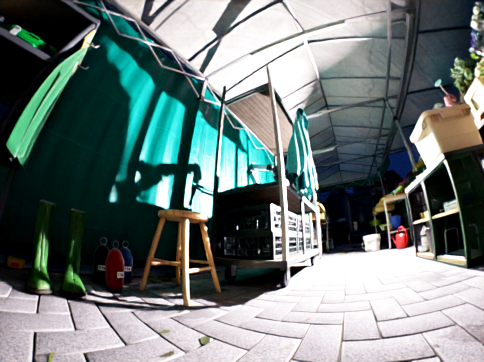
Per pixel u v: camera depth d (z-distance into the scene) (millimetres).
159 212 843
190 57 1851
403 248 1569
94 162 890
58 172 657
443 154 540
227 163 2313
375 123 3034
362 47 1622
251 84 2462
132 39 1158
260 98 1600
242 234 1156
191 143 1674
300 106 3064
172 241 1358
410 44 1057
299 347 299
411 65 1365
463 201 439
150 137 1385
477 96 432
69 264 449
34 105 279
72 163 745
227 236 1210
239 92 2544
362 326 322
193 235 1562
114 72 1017
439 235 694
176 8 1124
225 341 349
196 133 1751
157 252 1211
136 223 1137
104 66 946
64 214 659
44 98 318
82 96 808
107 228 915
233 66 2117
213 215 1267
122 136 1111
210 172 2007
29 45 209
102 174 932
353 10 1169
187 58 1850
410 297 376
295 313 534
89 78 839
